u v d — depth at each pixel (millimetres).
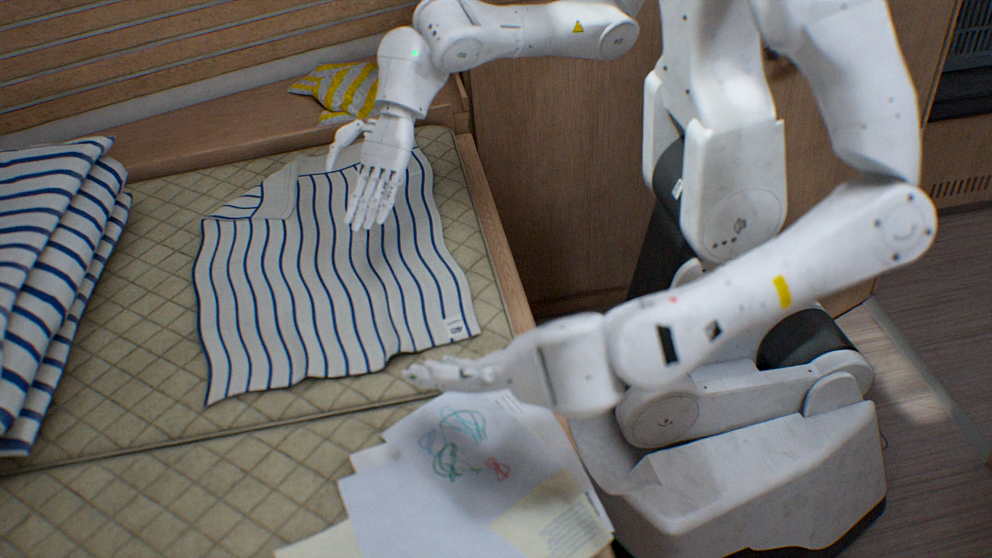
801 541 1560
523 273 2204
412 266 1392
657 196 1326
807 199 1856
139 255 1472
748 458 1488
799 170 1776
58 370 1210
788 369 1531
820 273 877
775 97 1596
